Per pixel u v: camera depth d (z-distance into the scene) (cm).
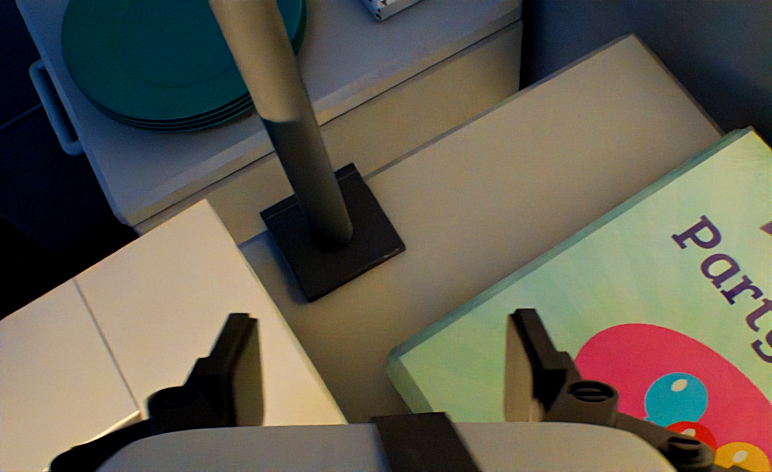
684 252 36.9
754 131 39.0
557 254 37.6
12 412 27.9
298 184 36.3
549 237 42.2
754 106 44.1
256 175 59.3
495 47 61.4
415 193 44.0
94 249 130.9
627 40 46.3
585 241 37.6
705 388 34.5
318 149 34.5
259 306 28.4
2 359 28.7
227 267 29.1
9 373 28.5
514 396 19.8
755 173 38.0
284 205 43.9
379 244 42.5
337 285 42.0
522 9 64.9
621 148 43.7
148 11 59.0
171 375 27.8
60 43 61.2
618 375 35.1
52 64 60.5
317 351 41.2
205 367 17.3
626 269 36.9
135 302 29.0
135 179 55.9
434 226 43.2
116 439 16.0
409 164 44.8
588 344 35.7
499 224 42.8
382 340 41.1
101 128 57.9
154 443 13.5
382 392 40.1
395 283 42.2
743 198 37.6
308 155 34.2
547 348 18.1
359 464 12.3
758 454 33.2
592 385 17.0
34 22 62.3
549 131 44.6
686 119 44.0
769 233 36.8
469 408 35.2
